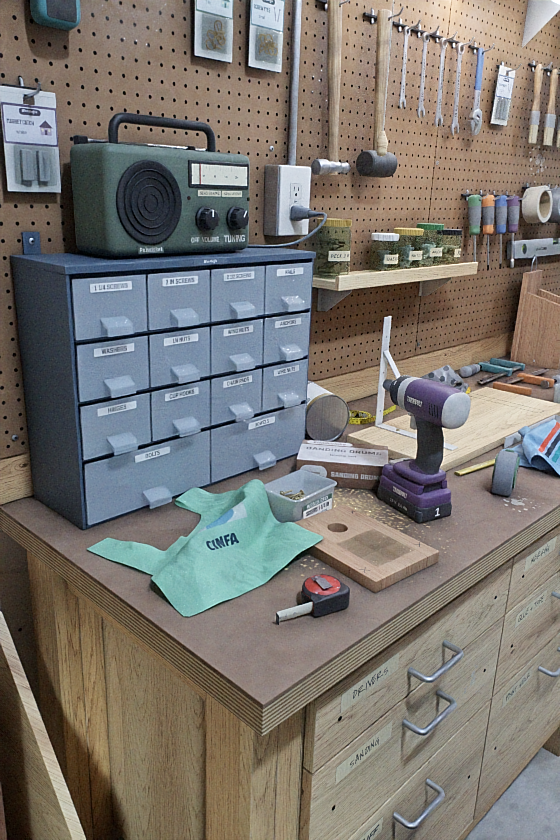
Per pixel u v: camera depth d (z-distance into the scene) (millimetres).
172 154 1072
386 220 1709
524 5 1900
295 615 876
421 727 1114
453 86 1765
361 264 1682
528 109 2056
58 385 1045
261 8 1260
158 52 1159
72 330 988
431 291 1874
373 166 1515
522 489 1297
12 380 1119
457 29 1717
